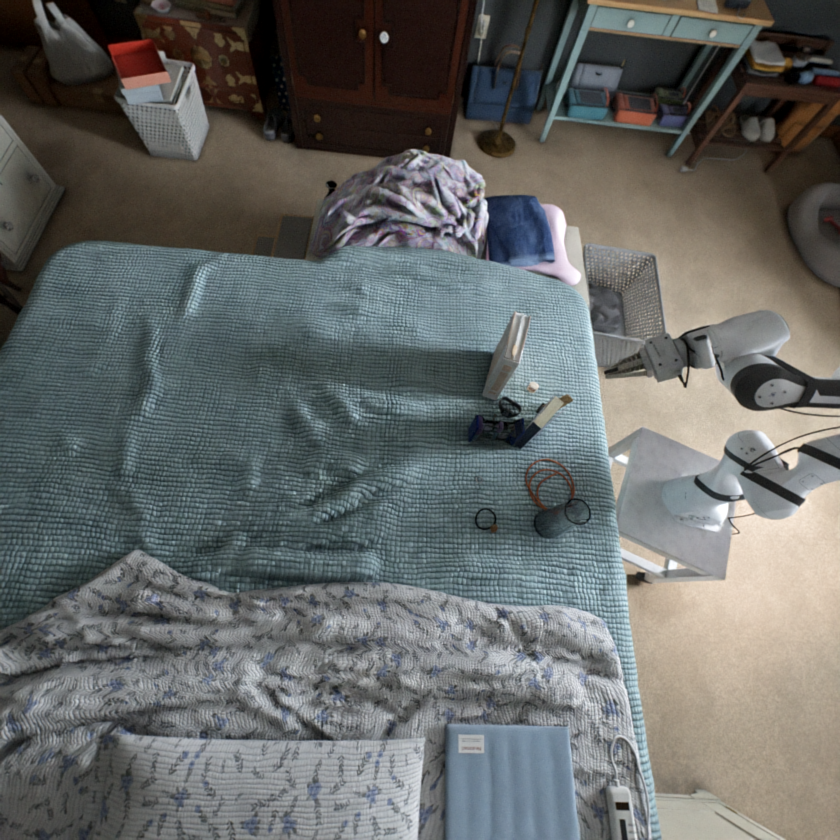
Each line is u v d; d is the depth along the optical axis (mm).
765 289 2561
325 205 1636
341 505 1197
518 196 1777
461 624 1097
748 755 1630
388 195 1558
